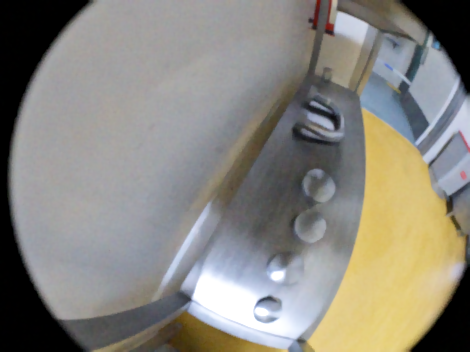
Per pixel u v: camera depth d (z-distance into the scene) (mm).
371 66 452
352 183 399
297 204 375
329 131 431
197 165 325
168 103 177
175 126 213
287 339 210
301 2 306
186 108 215
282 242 333
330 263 301
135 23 60
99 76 69
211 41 170
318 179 377
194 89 207
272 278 275
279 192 390
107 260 148
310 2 377
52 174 55
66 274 61
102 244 138
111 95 95
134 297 226
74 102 57
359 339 275
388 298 364
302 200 379
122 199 165
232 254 322
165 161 227
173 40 117
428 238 461
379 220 584
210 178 413
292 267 283
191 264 492
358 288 441
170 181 259
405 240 505
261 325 237
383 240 532
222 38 183
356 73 779
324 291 269
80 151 85
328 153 448
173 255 373
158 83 143
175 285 414
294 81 837
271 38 319
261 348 343
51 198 56
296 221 332
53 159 53
